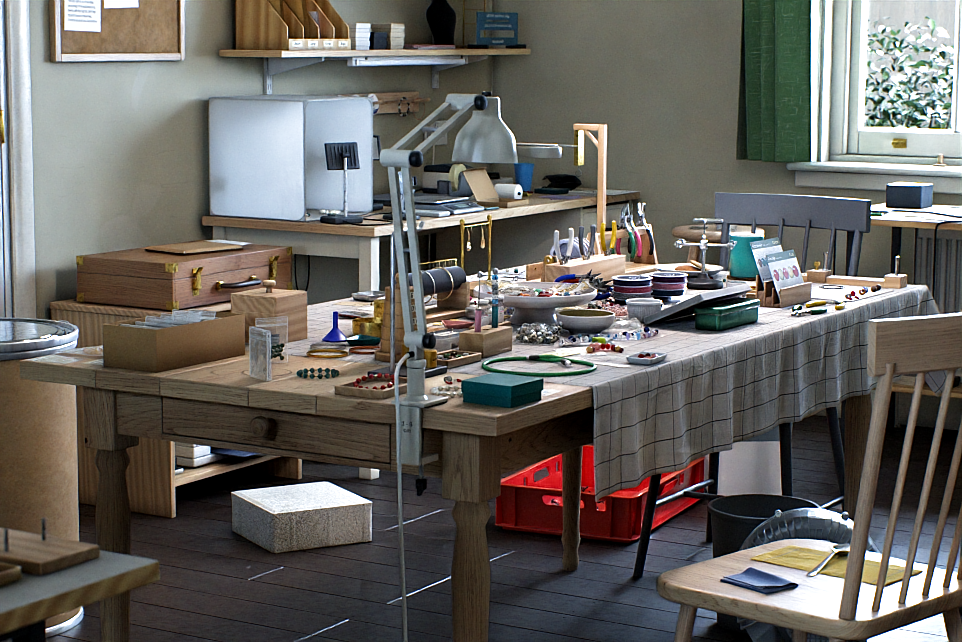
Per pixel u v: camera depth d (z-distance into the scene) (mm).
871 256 7056
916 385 3018
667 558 5237
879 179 6992
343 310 4201
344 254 6083
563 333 3904
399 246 3103
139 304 5636
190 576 5034
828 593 3217
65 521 4549
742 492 5908
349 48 6538
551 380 3378
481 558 3232
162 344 3440
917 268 6885
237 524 5454
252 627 4607
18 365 4401
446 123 3132
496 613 4733
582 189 7477
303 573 5069
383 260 7212
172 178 6200
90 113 5869
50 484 4493
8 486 4424
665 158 7412
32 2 5635
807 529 4264
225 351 3583
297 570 5096
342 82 6915
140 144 6064
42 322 4701
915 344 2981
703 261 4608
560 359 3538
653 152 7434
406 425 3141
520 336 3796
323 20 6481
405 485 6053
